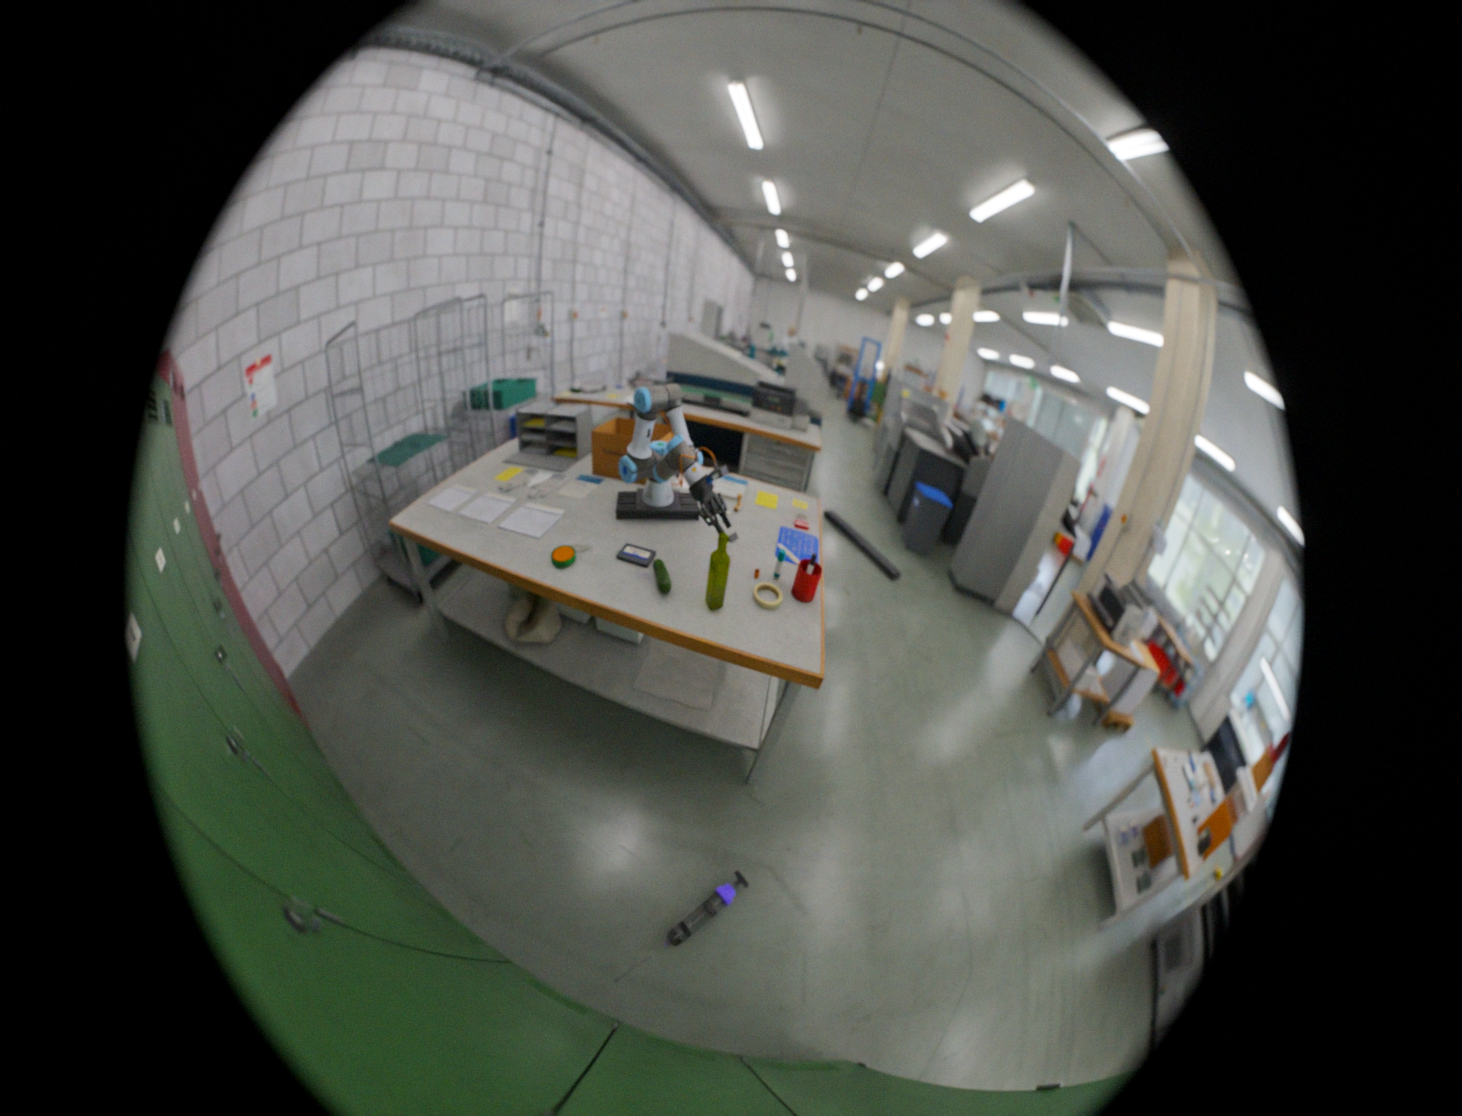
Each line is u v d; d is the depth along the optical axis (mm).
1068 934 626
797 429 2799
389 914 329
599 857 1086
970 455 2960
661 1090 272
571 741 1415
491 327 2324
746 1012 730
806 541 1397
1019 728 1689
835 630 2190
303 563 1122
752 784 1381
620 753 1423
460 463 2324
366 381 1314
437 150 797
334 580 1423
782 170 3273
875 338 13767
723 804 1325
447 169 1000
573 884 988
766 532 1405
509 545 1120
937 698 1852
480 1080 106
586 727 1481
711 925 965
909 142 1607
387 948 219
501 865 955
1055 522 2080
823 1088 328
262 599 780
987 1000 580
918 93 854
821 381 2904
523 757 1305
